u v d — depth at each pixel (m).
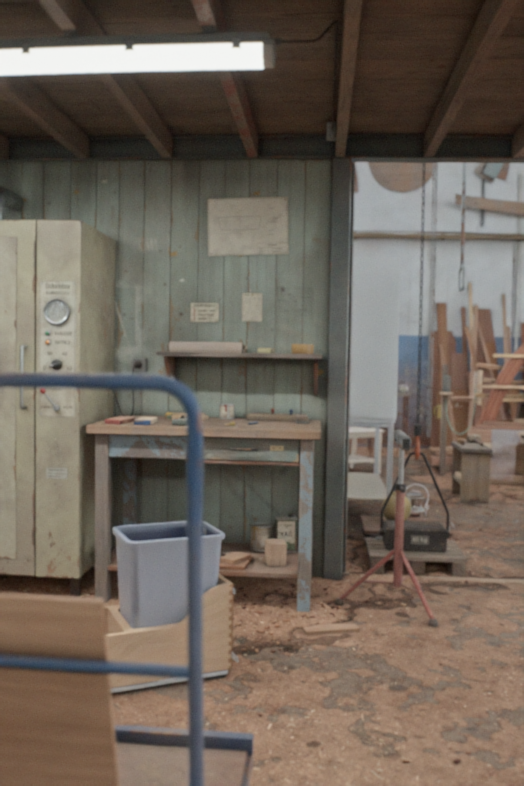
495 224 9.582
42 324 3.350
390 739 2.235
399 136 3.740
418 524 4.205
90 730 1.331
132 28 2.568
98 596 3.409
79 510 3.385
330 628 3.138
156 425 3.360
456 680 2.664
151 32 2.600
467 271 9.639
